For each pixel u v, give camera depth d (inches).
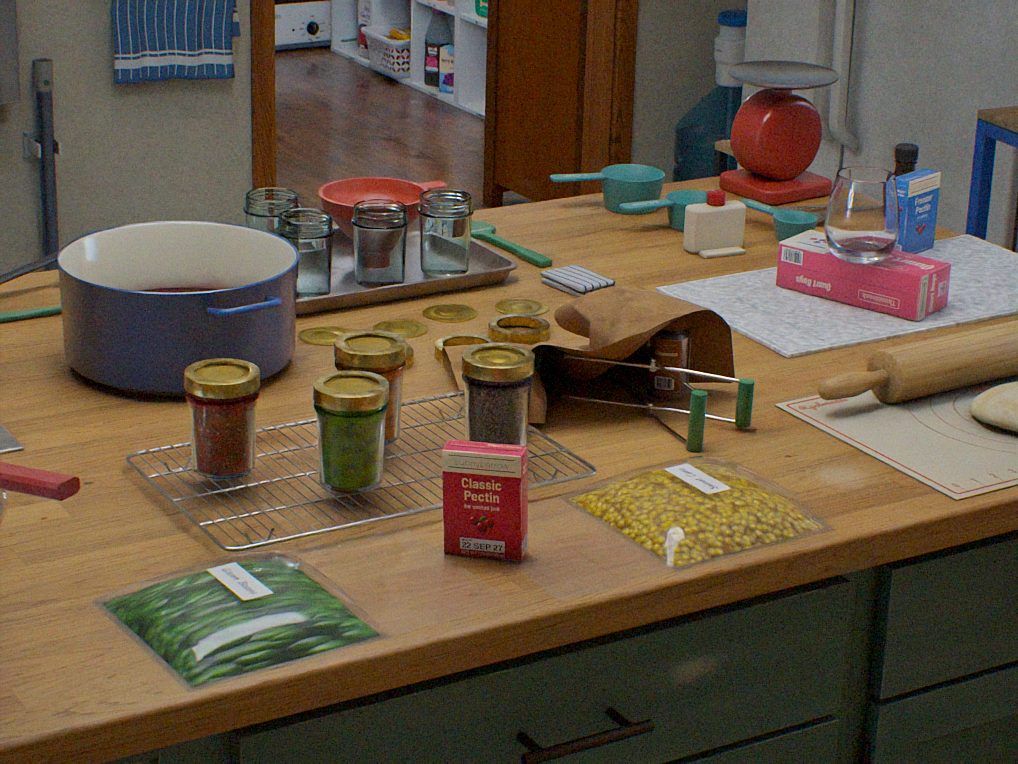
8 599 77.80
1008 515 88.52
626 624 80.03
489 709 79.56
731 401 97.33
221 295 94.03
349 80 305.72
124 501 85.75
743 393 93.42
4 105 193.44
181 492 84.96
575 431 93.62
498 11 243.23
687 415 95.65
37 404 94.77
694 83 230.35
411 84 302.94
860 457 91.84
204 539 82.78
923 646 90.15
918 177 115.69
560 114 235.77
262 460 89.83
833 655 87.66
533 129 240.94
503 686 79.55
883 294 107.80
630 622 80.10
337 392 83.83
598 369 96.13
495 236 117.61
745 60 204.73
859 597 88.55
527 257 114.73
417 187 115.32
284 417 94.18
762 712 86.65
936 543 86.92
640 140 229.15
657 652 82.83
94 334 95.15
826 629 87.00
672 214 120.54
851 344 104.27
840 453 92.18
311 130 280.32
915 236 116.63
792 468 90.57
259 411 94.73
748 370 100.97
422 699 77.86
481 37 291.49
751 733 86.70
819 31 191.13
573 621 78.71
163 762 74.16
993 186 179.33
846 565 84.78
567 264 114.67
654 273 113.69
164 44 196.02
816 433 94.15
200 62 198.53
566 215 122.78
